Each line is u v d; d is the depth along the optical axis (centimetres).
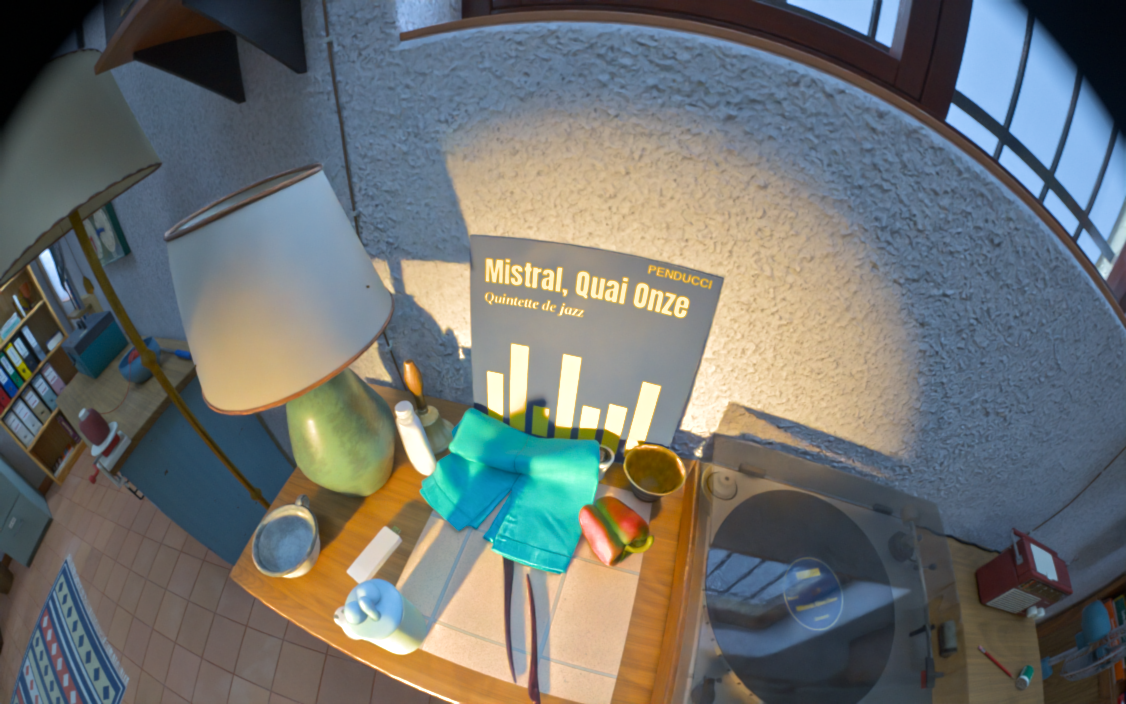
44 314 85.2
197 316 21.0
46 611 69.8
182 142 29.0
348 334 30.5
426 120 30.1
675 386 48.2
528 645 42.5
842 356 39.1
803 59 16.2
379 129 31.2
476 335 51.0
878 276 29.7
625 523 45.0
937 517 52.4
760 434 53.9
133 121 15.2
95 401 60.7
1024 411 28.9
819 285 33.8
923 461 45.0
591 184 33.7
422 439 50.0
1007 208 14.8
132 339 37.4
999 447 35.5
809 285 34.3
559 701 38.7
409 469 57.1
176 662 87.1
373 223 42.5
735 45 17.9
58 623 70.5
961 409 35.4
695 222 33.8
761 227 31.6
